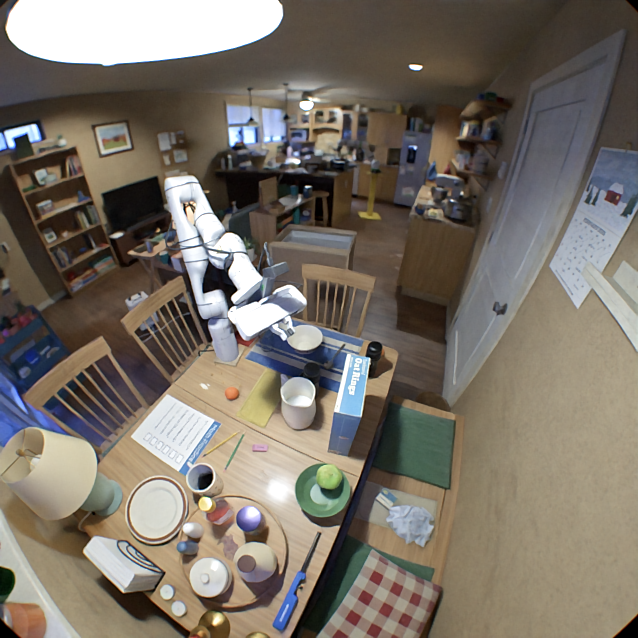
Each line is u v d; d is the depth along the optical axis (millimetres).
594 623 148
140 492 602
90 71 1425
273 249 1862
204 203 710
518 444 623
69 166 2128
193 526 501
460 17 924
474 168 1810
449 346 2035
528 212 999
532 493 465
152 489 620
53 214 2125
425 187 3396
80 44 200
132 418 1102
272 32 1402
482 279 1596
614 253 414
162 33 267
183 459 719
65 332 2162
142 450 726
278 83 3425
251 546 454
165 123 3229
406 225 4612
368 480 943
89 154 2426
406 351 2115
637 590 128
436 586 554
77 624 226
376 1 918
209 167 4422
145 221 3260
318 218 4622
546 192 827
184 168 3912
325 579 830
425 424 1100
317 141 6067
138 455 710
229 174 4494
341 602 570
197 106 3597
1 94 1077
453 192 2394
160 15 189
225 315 906
